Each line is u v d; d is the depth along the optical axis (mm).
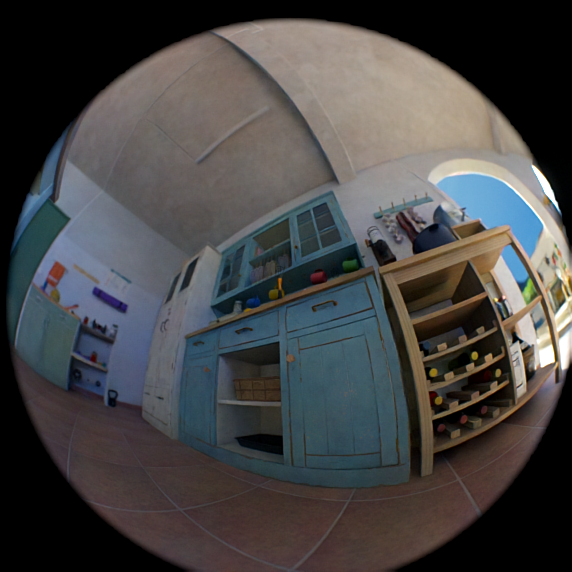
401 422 417
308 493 380
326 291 805
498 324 347
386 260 1056
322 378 643
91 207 1218
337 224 1214
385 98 859
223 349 1009
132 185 1593
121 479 158
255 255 1714
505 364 285
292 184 2149
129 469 247
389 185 1489
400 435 396
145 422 1073
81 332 1086
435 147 1257
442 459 313
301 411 616
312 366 687
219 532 129
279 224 1715
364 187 1678
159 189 1843
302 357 729
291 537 143
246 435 960
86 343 1126
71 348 761
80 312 1119
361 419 497
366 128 1338
